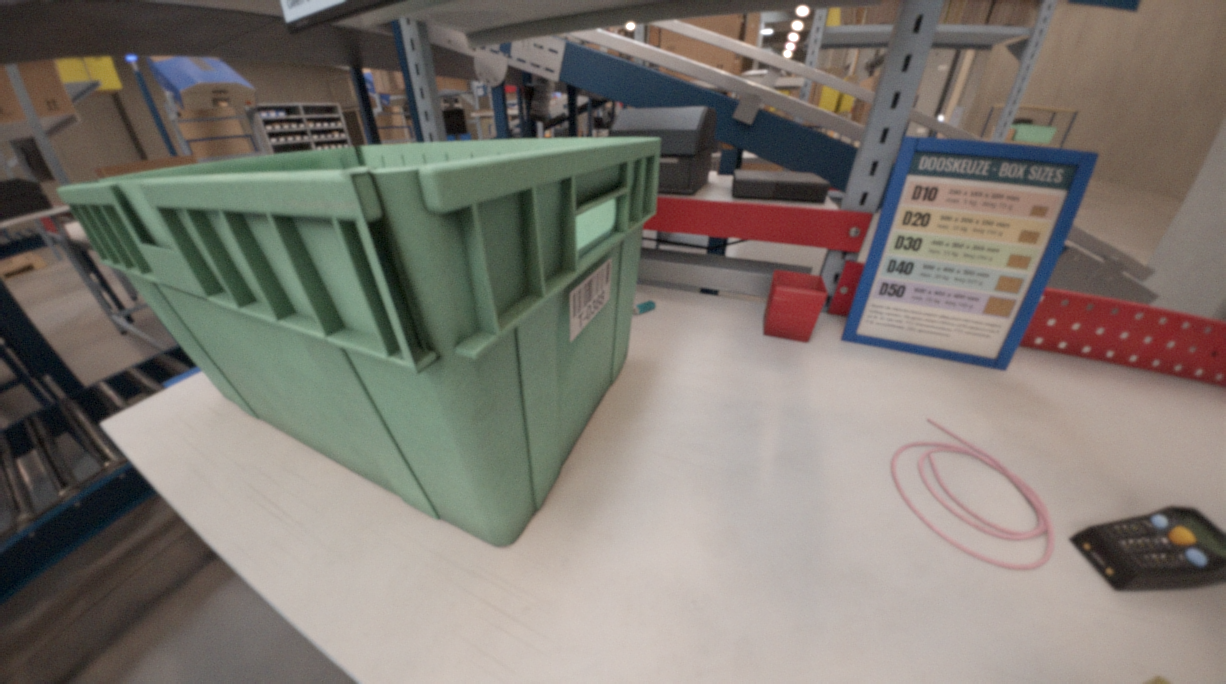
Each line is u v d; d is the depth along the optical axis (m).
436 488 0.285
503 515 0.280
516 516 0.298
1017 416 0.429
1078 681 0.202
